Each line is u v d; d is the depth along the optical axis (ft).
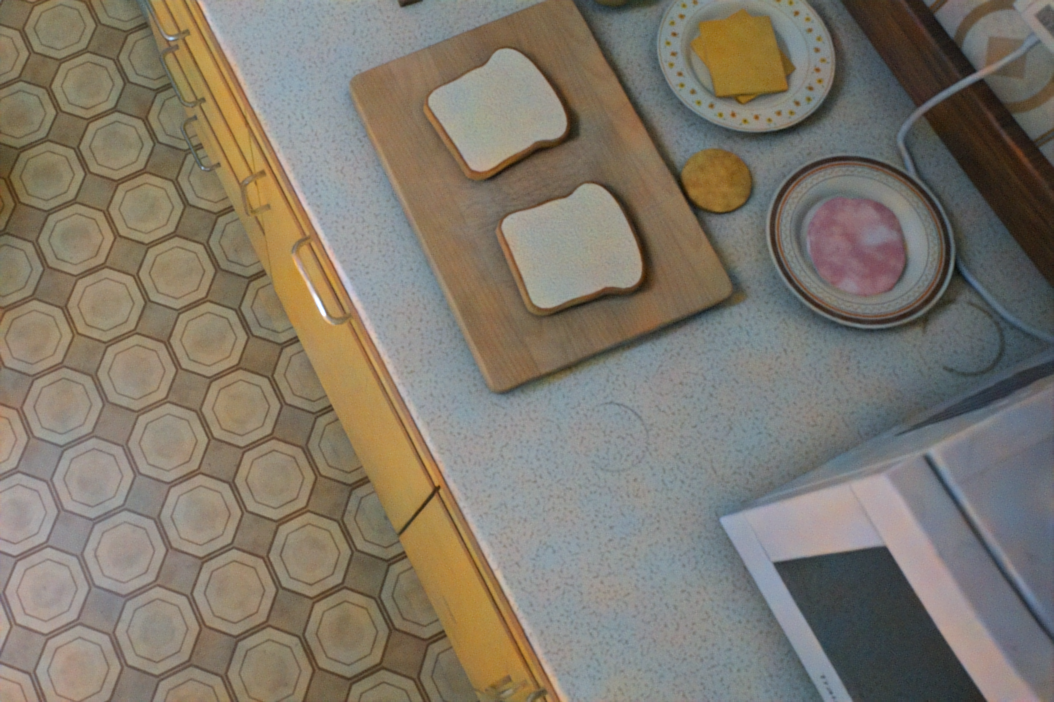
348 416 4.983
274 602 5.561
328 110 3.072
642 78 3.077
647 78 3.077
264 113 3.073
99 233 6.166
